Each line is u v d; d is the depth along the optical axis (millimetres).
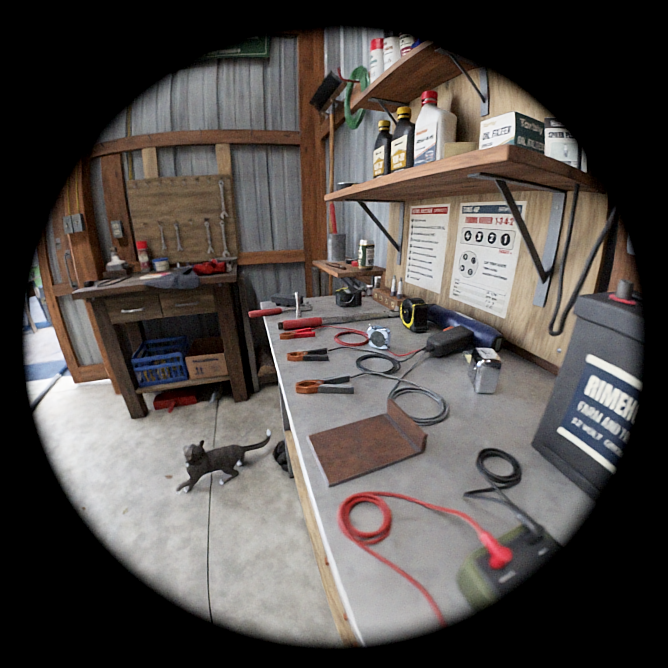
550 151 358
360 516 251
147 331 1934
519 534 188
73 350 1847
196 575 829
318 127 1656
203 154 1632
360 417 388
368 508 259
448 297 744
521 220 404
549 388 439
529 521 184
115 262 1552
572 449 266
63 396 1792
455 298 717
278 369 517
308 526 754
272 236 1978
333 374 498
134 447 1393
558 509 236
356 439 340
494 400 416
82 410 1660
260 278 2054
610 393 223
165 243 1716
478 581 162
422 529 236
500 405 404
